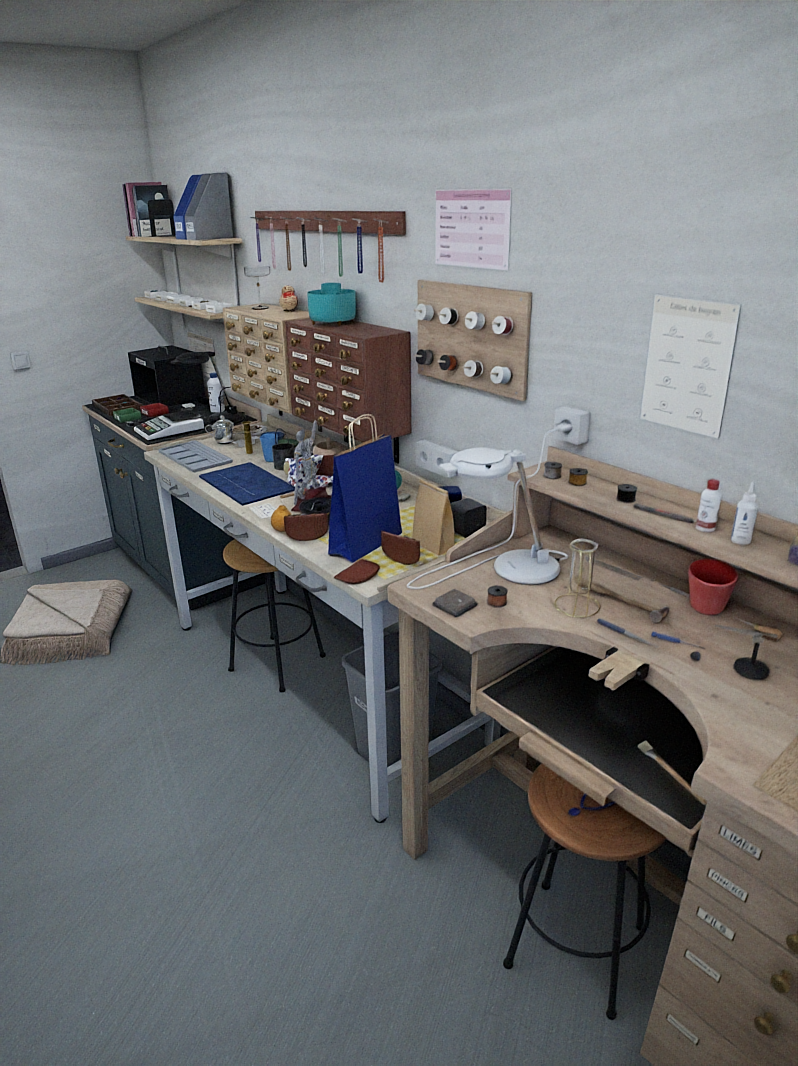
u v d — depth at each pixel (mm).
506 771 2199
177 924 1939
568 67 1648
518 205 1879
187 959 1845
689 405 1658
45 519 3767
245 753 2557
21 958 1837
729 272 1501
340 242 2429
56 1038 1650
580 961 1829
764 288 1455
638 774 1445
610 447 1872
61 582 3710
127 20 2728
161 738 2629
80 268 3481
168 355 3578
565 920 1939
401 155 2160
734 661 1469
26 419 3547
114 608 3307
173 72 3101
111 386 3769
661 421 1728
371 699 2058
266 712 2762
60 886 2045
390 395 2385
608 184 1660
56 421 3644
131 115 3396
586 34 1589
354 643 3182
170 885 2054
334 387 2451
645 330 1697
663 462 1761
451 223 2076
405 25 1996
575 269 1800
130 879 2071
